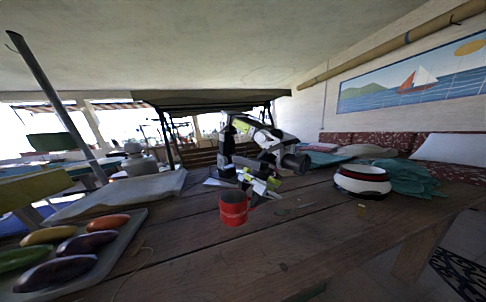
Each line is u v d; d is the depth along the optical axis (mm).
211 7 1033
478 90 1061
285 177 587
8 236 1123
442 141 1142
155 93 763
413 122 1428
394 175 418
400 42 1298
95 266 249
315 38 1542
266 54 1781
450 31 1116
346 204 361
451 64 1143
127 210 440
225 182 572
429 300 500
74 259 234
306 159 259
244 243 269
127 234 325
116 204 454
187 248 271
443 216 288
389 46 1368
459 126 1179
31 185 513
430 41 1216
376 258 666
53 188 577
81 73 1803
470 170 927
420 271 512
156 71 1949
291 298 183
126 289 207
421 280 562
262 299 179
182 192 536
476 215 868
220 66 1987
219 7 1039
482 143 975
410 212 309
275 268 216
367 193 394
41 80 610
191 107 1153
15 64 1483
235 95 896
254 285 196
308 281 194
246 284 198
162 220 369
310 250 241
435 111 1280
